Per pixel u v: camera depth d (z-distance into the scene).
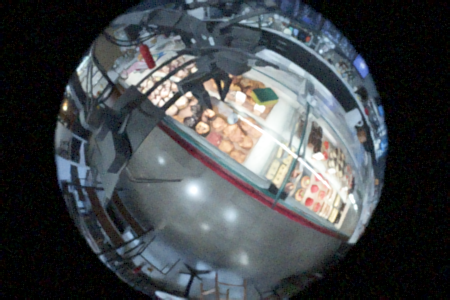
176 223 0.918
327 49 0.452
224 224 0.932
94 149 0.229
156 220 0.909
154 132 1.242
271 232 0.874
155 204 0.975
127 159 0.214
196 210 0.978
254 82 0.582
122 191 0.976
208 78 0.189
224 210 0.982
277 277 0.488
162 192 1.024
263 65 0.102
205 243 0.848
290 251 0.721
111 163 0.165
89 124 0.119
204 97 0.203
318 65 0.851
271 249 0.782
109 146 0.177
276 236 0.848
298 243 0.753
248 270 0.664
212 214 0.968
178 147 1.181
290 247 0.750
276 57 0.575
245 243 0.844
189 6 0.136
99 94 1.131
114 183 0.198
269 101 0.284
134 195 0.984
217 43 0.133
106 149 0.175
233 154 0.506
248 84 0.618
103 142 0.181
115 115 0.220
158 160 1.134
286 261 0.645
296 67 0.547
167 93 0.628
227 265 0.721
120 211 0.643
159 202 0.985
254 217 0.950
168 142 1.200
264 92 0.289
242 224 0.929
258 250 0.795
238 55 0.114
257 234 0.879
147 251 0.701
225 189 1.051
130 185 1.021
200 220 0.944
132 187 1.015
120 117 0.254
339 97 0.915
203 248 0.822
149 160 1.131
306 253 0.623
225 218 0.954
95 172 0.205
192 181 1.072
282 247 0.772
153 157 1.144
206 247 0.829
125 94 0.307
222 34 0.317
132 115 0.266
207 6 0.142
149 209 0.947
